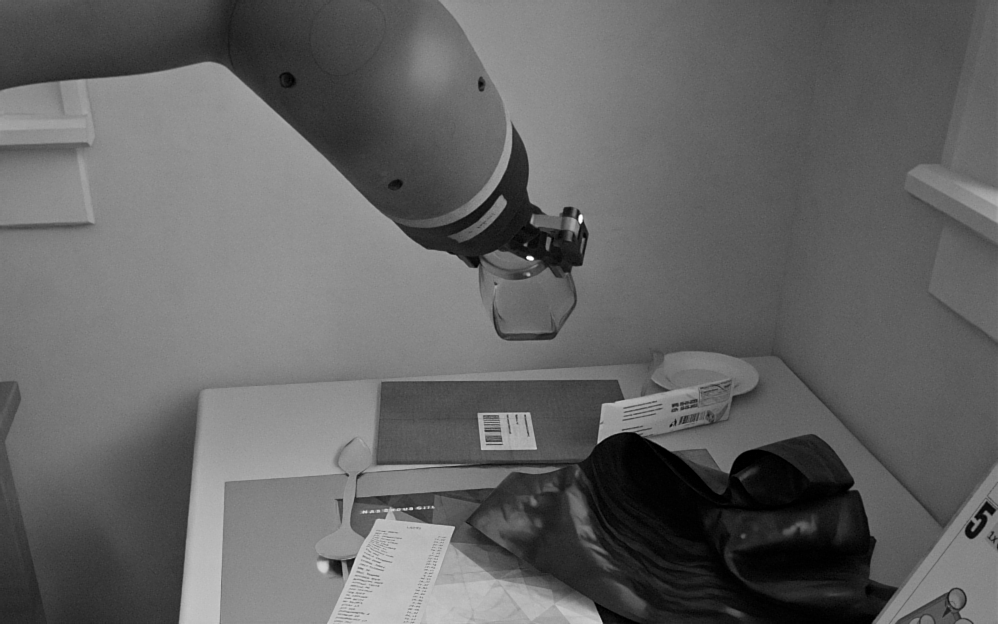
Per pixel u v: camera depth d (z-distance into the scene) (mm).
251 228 1102
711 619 807
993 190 813
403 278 1151
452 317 1181
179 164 1060
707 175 1140
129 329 1137
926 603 694
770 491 888
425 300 1167
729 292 1211
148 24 603
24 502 1222
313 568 874
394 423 1072
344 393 1137
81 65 601
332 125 610
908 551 897
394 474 998
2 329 1119
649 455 934
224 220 1094
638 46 1064
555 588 852
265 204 1091
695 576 858
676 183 1139
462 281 1161
